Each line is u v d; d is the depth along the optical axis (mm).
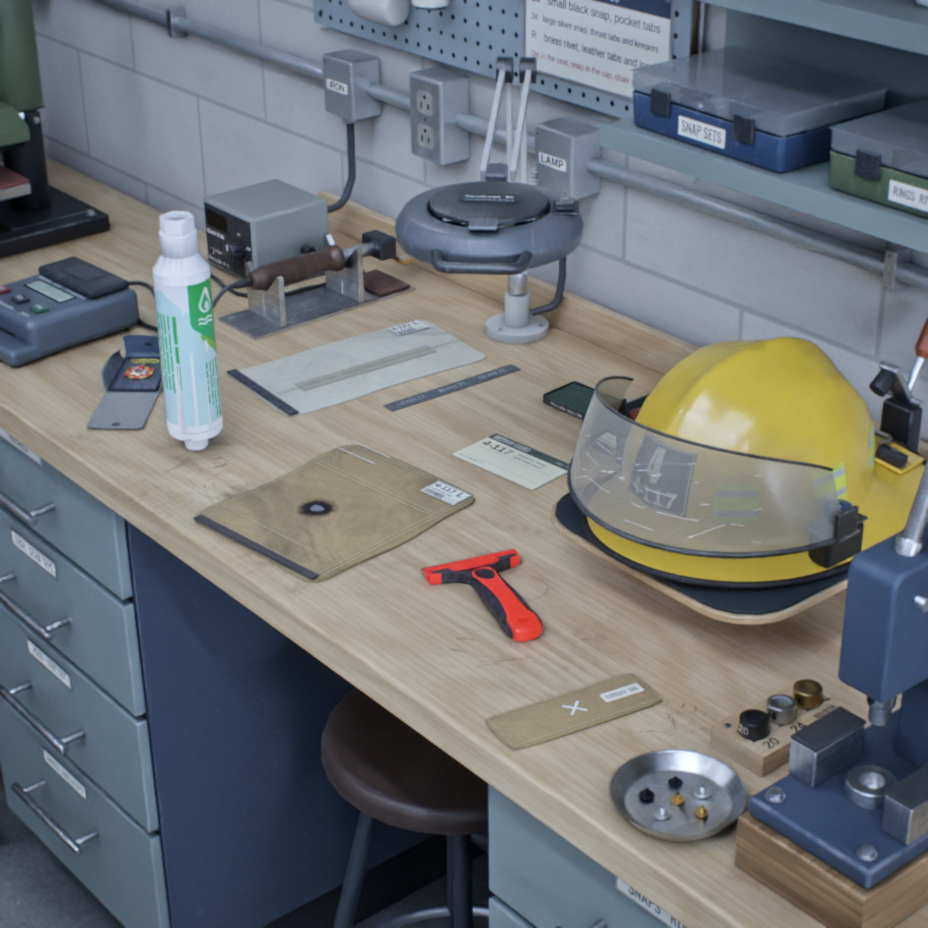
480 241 1766
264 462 2061
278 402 2190
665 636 1729
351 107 2568
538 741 1578
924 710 1407
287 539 1892
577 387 2209
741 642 1718
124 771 2337
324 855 2567
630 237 2271
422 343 2346
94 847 2513
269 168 2886
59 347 2327
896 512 1757
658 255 2242
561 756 1562
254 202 2542
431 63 2478
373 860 2640
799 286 2073
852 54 1900
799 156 1804
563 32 2213
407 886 2729
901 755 1442
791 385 1676
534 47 2263
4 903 2733
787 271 2081
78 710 2399
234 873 2460
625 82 2155
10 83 3000
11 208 3116
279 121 2821
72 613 2310
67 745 2473
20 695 2560
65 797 2544
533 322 2385
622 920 1542
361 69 2551
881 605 1290
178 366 2016
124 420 2154
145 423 2154
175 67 3019
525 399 2202
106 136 3286
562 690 1650
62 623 2317
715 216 2112
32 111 3030
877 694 1321
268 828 2472
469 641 1725
